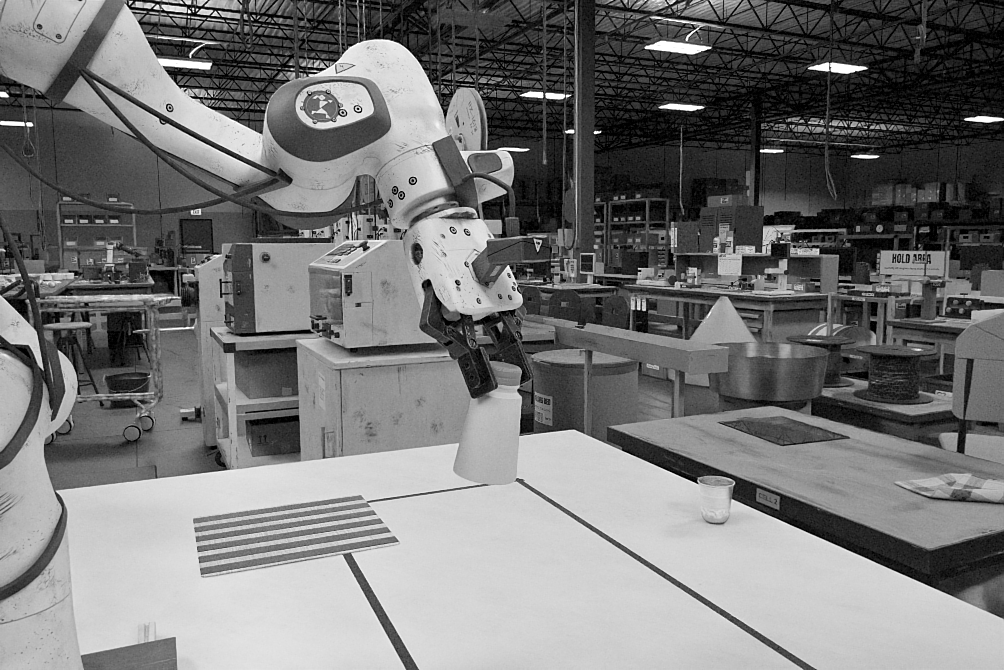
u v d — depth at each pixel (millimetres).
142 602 1111
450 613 1073
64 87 677
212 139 786
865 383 3555
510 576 1191
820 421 2377
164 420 5642
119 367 8088
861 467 1893
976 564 1547
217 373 4412
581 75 9809
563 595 1126
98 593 1140
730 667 933
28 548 713
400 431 2820
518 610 1081
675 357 2583
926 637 1001
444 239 719
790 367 2832
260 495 1580
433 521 1428
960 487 1700
